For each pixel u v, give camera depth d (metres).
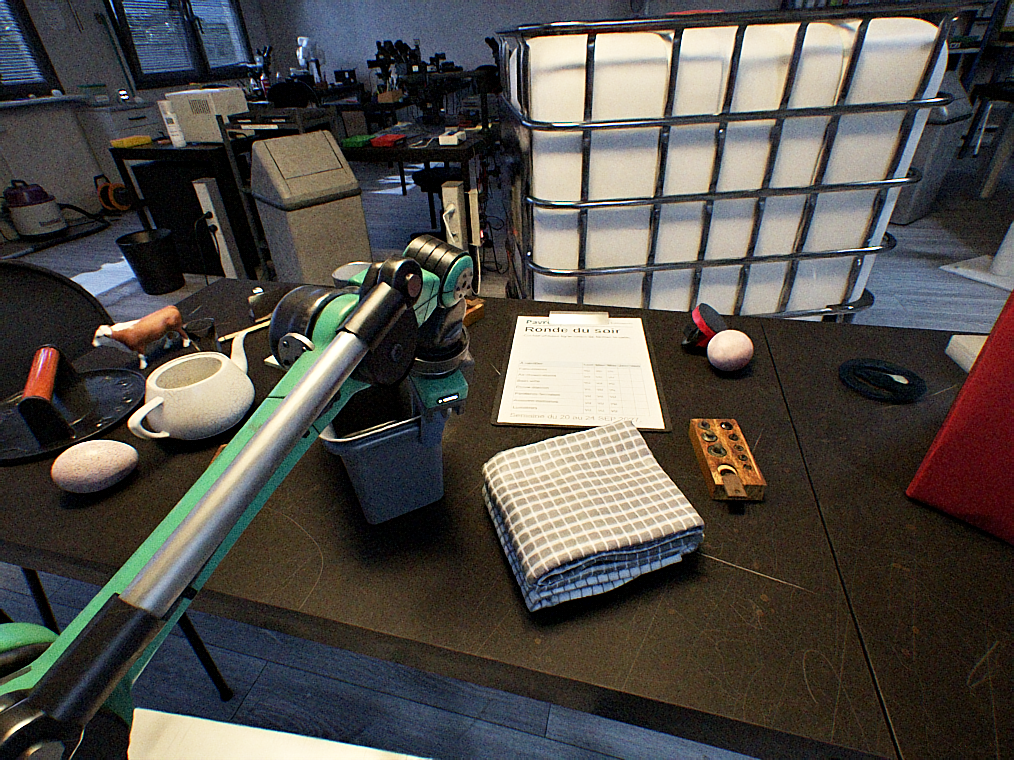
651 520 0.458
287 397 0.206
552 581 0.436
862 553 0.491
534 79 1.445
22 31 3.979
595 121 1.380
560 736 1.018
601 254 1.616
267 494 0.241
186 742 0.523
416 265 0.251
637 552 0.456
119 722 0.177
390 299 0.236
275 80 6.592
